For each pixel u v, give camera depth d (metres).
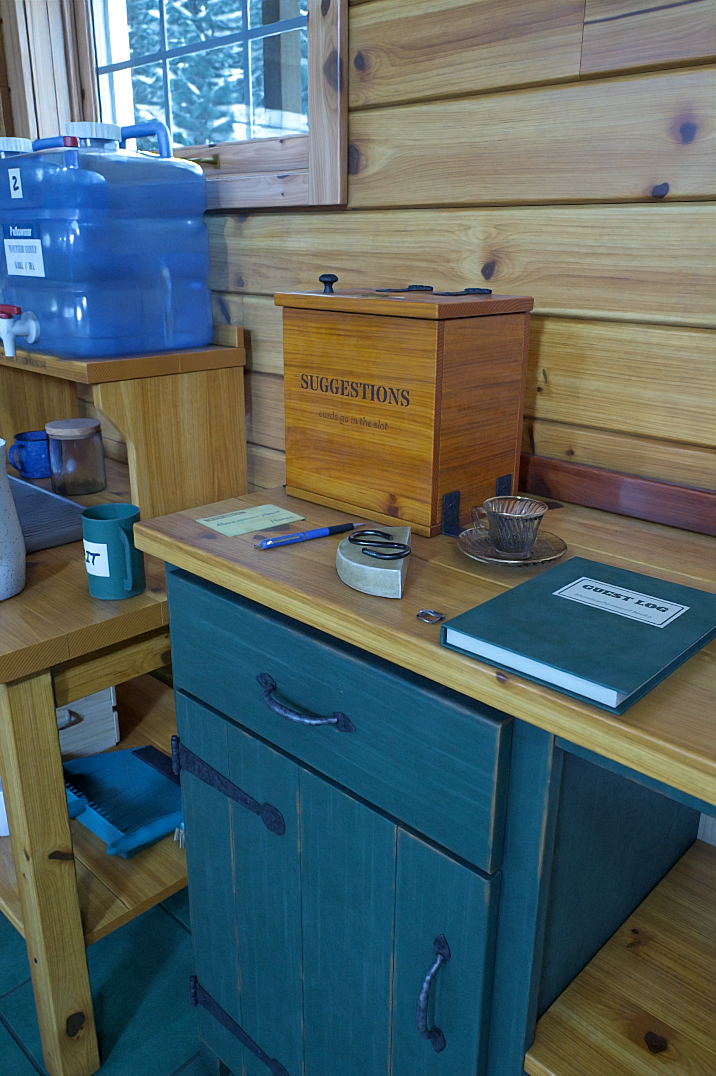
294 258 1.331
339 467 1.009
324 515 1.011
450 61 1.057
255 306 1.423
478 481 0.977
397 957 0.832
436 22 1.058
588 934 0.855
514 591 0.744
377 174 1.178
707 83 0.857
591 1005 0.821
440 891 0.764
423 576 0.829
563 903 0.788
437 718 0.714
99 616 1.067
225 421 1.438
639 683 0.590
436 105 1.085
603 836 0.821
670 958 0.875
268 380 1.443
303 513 1.018
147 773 1.550
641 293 0.956
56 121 1.790
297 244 1.319
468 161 1.072
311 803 0.874
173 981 1.410
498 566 0.856
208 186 1.405
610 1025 0.800
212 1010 1.151
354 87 1.171
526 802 0.694
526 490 1.102
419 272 1.167
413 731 0.739
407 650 0.707
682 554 0.893
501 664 0.652
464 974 0.767
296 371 1.023
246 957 1.051
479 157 1.059
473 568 0.850
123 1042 1.303
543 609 0.708
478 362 0.923
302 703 0.844
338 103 1.171
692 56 0.861
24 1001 1.372
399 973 0.836
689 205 0.899
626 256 0.958
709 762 0.538
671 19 0.867
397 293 0.996
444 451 0.917
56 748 1.073
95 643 1.054
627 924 0.918
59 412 1.845
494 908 0.737
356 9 1.138
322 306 0.955
